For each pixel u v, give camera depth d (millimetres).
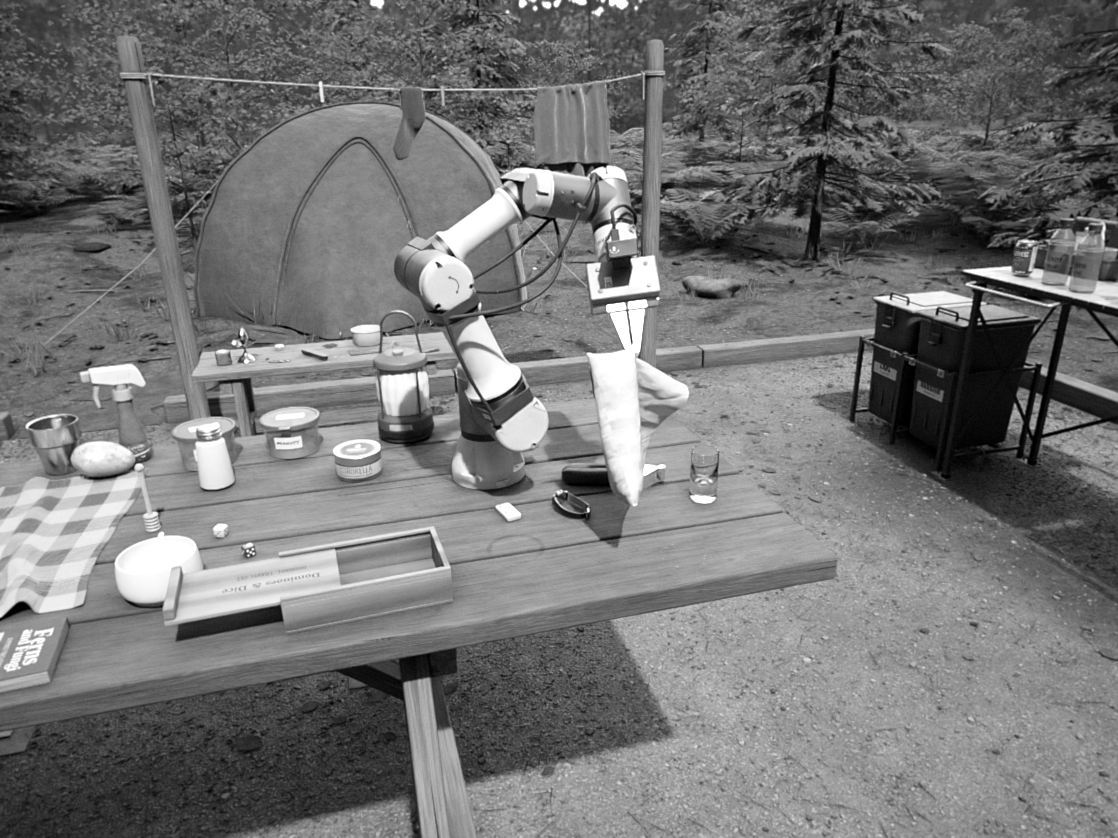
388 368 1502
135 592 1029
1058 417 3690
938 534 2708
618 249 1090
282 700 1987
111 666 940
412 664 1088
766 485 3078
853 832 1601
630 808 1664
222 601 980
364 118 5841
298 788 1726
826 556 1147
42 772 1779
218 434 1361
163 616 1033
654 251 3721
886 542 2663
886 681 2020
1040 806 1654
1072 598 2346
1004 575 2466
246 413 3111
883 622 2251
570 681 2037
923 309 3258
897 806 1657
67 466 1445
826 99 6646
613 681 2035
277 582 1017
